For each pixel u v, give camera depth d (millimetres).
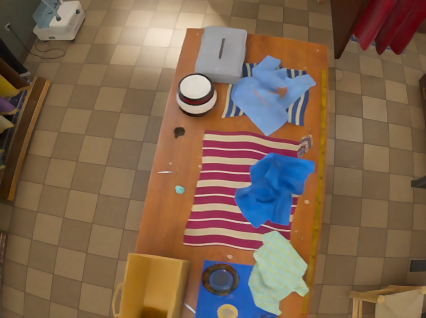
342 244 1961
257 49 1362
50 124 2215
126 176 2098
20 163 2062
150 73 2335
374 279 1882
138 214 2023
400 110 2256
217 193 1171
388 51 2425
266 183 1147
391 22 1838
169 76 2326
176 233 1127
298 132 1243
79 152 2148
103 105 2257
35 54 2419
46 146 2163
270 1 2570
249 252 1107
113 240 1971
